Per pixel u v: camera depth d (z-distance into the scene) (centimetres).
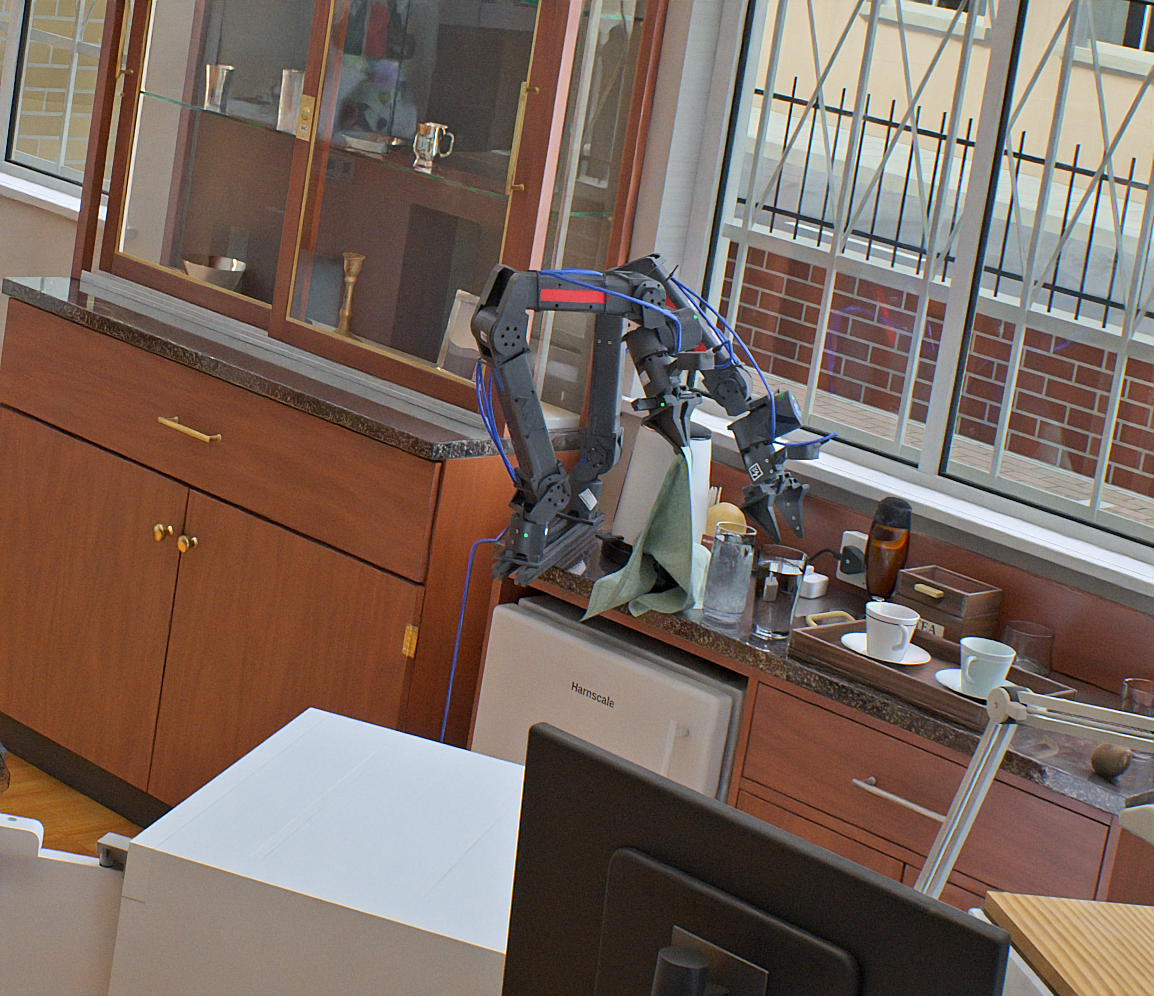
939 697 412.9
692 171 513.6
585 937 246.8
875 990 223.9
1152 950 335.2
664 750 443.0
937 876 269.0
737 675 448.1
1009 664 419.1
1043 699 257.1
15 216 642.5
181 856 310.1
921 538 464.9
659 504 452.1
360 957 303.2
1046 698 256.7
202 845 314.2
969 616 444.2
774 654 431.7
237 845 315.9
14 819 316.2
